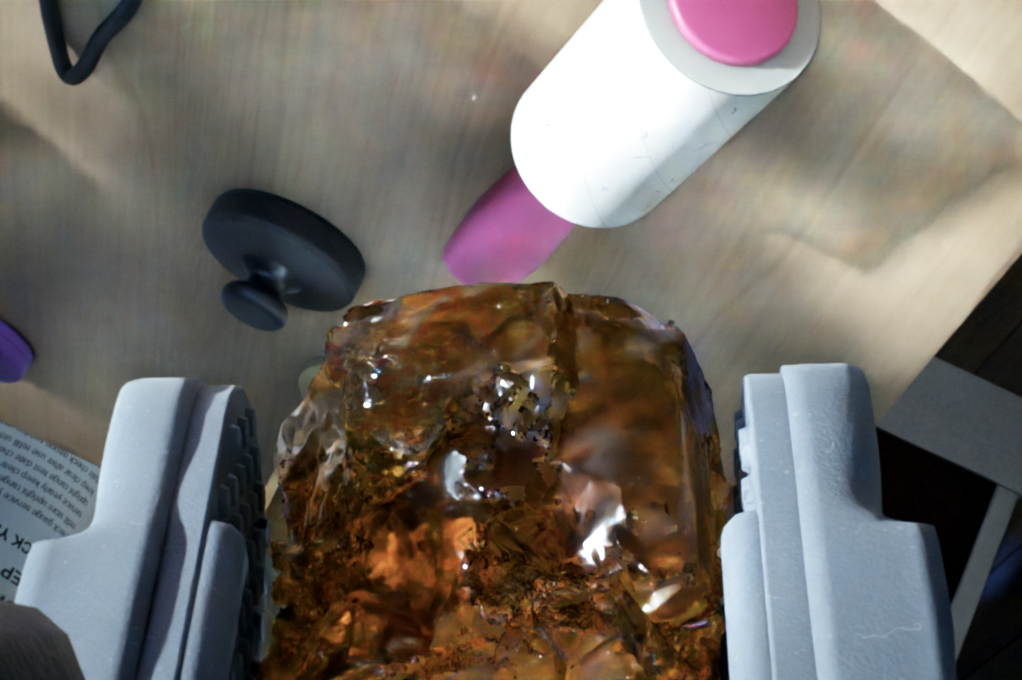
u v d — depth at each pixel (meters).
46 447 1.696
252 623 0.235
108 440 0.223
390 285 0.936
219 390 0.228
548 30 0.738
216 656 0.200
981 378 2.452
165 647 0.199
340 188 0.884
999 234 0.733
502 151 0.813
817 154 0.737
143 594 0.203
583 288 0.873
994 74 0.667
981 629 2.977
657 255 0.830
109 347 1.112
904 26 0.665
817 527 0.206
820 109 0.715
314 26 0.793
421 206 0.870
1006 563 2.791
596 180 0.698
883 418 2.421
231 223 0.911
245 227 0.909
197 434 0.221
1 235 1.051
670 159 0.678
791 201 0.765
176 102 0.878
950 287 0.771
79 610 0.202
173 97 0.876
